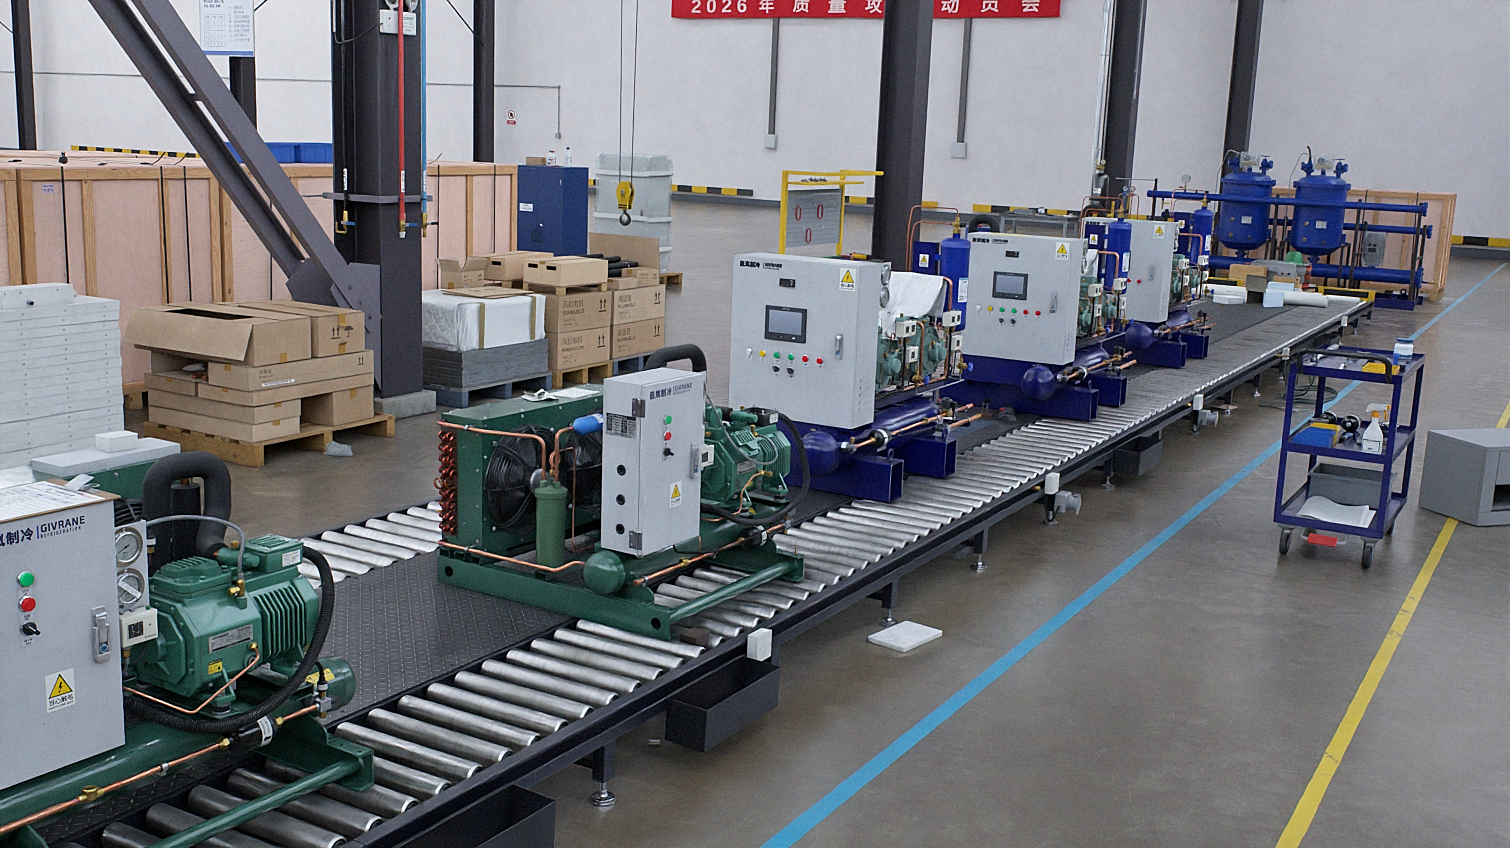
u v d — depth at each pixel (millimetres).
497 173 11369
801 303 6214
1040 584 6108
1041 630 5539
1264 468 8463
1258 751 4516
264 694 3394
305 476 7406
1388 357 6899
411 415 8938
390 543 5465
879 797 4103
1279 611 5879
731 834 3855
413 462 7791
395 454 7956
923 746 4454
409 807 3389
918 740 4496
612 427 4474
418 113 8738
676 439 4554
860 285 6086
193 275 9094
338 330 7927
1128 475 8150
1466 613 5949
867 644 5316
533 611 4709
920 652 5256
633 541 4490
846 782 4187
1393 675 5215
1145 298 10229
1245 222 17990
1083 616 5722
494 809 3564
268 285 9610
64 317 6903
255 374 7489
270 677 3398
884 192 15121
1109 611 5795
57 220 8258
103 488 3580
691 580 5097
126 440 3683
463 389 9232
